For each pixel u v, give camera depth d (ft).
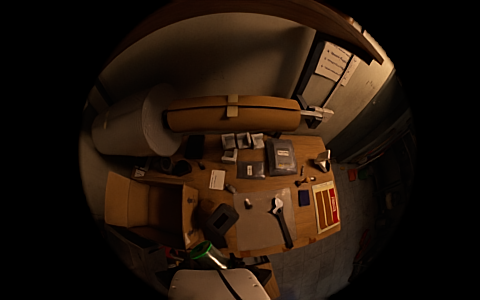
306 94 1.374
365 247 2.108
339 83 1.051
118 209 0.661
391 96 0.956
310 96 1.399
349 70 0.821
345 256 2.343
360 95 1.141
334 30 0.219
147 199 1.361
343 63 0.764
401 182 1.716
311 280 1.968
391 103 1.142
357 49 0.240
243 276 0.227
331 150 4.113
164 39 0.512
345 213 3.629
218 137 2.126
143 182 1.237
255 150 2.052
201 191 1.628
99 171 0.925
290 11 0.209
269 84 1.267
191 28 0.513
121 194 0.805
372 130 2.576
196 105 0.763
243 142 2.052
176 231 1.233
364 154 3.681
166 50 0.645
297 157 2.050
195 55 0.819
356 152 3.683
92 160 0.713
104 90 0.508
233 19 0.509
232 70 1.069
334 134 2.352
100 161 0.994
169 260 1.880
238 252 1.210
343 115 1.689
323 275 1.998
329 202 1.620
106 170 1.184
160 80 0.971
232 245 1.263
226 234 1.345
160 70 0.845
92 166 0.698
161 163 1.367
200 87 1.230
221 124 0.869
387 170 3.723
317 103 1.510
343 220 3.459
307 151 2.135
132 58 0.493
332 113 1.561
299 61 0.926
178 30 0.484
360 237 2.738
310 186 1.787
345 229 3.199
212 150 1.986
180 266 0.243
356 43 0.189
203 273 0.219
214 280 0.183
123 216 0.696
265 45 0.791
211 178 1.741
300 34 0.612
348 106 1.447
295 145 2.178
